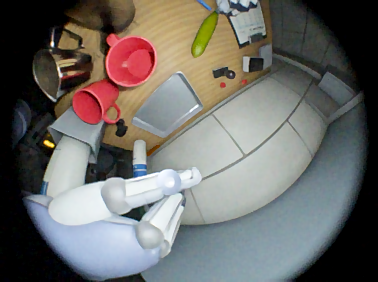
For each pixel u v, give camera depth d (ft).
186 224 0.553
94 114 0.279
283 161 0.350
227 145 0.739
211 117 0.975
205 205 0.593
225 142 0.763
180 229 0.458
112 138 0.730
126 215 1.251
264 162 0.473
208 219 0.494
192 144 0.978
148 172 1.262
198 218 0.544
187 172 0.172
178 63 0.447
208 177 0.715
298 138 0.278
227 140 0.758
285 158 0.344
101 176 0.807
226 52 0.410
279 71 0.470
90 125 0.282
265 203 0.301
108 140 0.714
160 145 1.301
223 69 0.538
